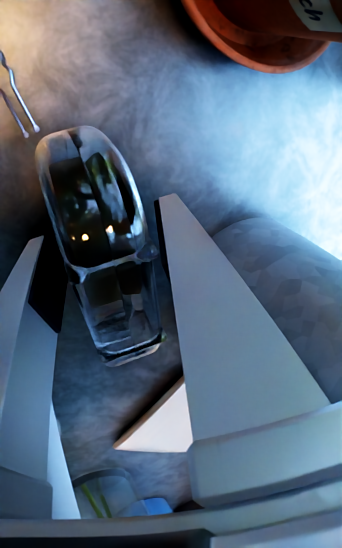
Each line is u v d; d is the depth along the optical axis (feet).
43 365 0.312
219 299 0.247
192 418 0.190
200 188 0.574
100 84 0.420
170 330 0.741
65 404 0.749
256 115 0.534
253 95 0.511
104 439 0.898
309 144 0.609
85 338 0.660
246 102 0.514
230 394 0.194
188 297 0.257
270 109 0.537
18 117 0.403
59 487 0.461
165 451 0.992
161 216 0.342
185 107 0.484
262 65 0.414
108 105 0.441
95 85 0.419
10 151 0.424
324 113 0.581
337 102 0.577
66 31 0.362
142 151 0.500
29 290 0.327
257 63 0.410
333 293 0.433
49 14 0.342
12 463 0.217
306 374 0.186
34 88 0.390
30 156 0.439
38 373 0.299
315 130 0.596
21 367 0.275
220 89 0.486
